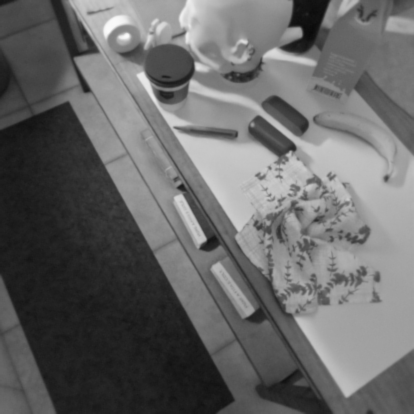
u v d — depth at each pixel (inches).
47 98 72.50
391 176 28.19
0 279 59.52
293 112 28.63
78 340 56.46
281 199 25.70
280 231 26.07
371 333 23.96
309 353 23.43
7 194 64.74
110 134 69.98
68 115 71.03
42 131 69.58
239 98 30.35
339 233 25.60
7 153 67.65
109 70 64.22
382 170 28.35
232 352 56.70
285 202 24.91
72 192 65.29
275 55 32.14
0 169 66.40
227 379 55.30
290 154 27.43
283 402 40.39
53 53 76.56
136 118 60.84
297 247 23.97
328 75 28.69
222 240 26.12
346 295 24.69
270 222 24.39
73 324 57.28
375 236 26.38
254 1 23.14
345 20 24.50
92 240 62.24
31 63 75.43
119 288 59.50
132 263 61.05
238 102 30.21
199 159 28.17
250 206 26.90
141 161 57.98
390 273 25.44
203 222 52.64
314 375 22.98
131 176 66.95
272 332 49.33
